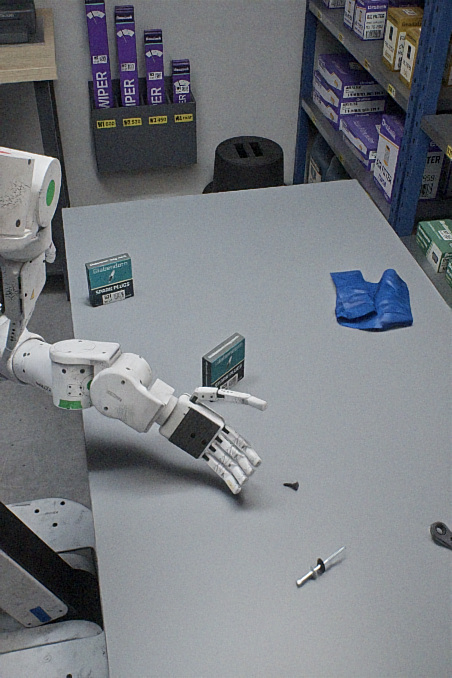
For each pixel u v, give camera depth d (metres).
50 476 2.175
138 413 1.156
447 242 2.073
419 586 1.103
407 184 2.117
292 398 1.403
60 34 2.733
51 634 1.407
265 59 2.948
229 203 1.952
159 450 1.302
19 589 1.333
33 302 0.936
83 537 1.572
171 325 1.565
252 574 1.117
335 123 2.763
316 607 1.076
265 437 1.328
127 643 1.032
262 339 1.533
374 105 2.737
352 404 1.392
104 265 1.555
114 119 2.843
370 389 1.423
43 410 2.379
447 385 1.434
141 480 1.251
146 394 1.146
